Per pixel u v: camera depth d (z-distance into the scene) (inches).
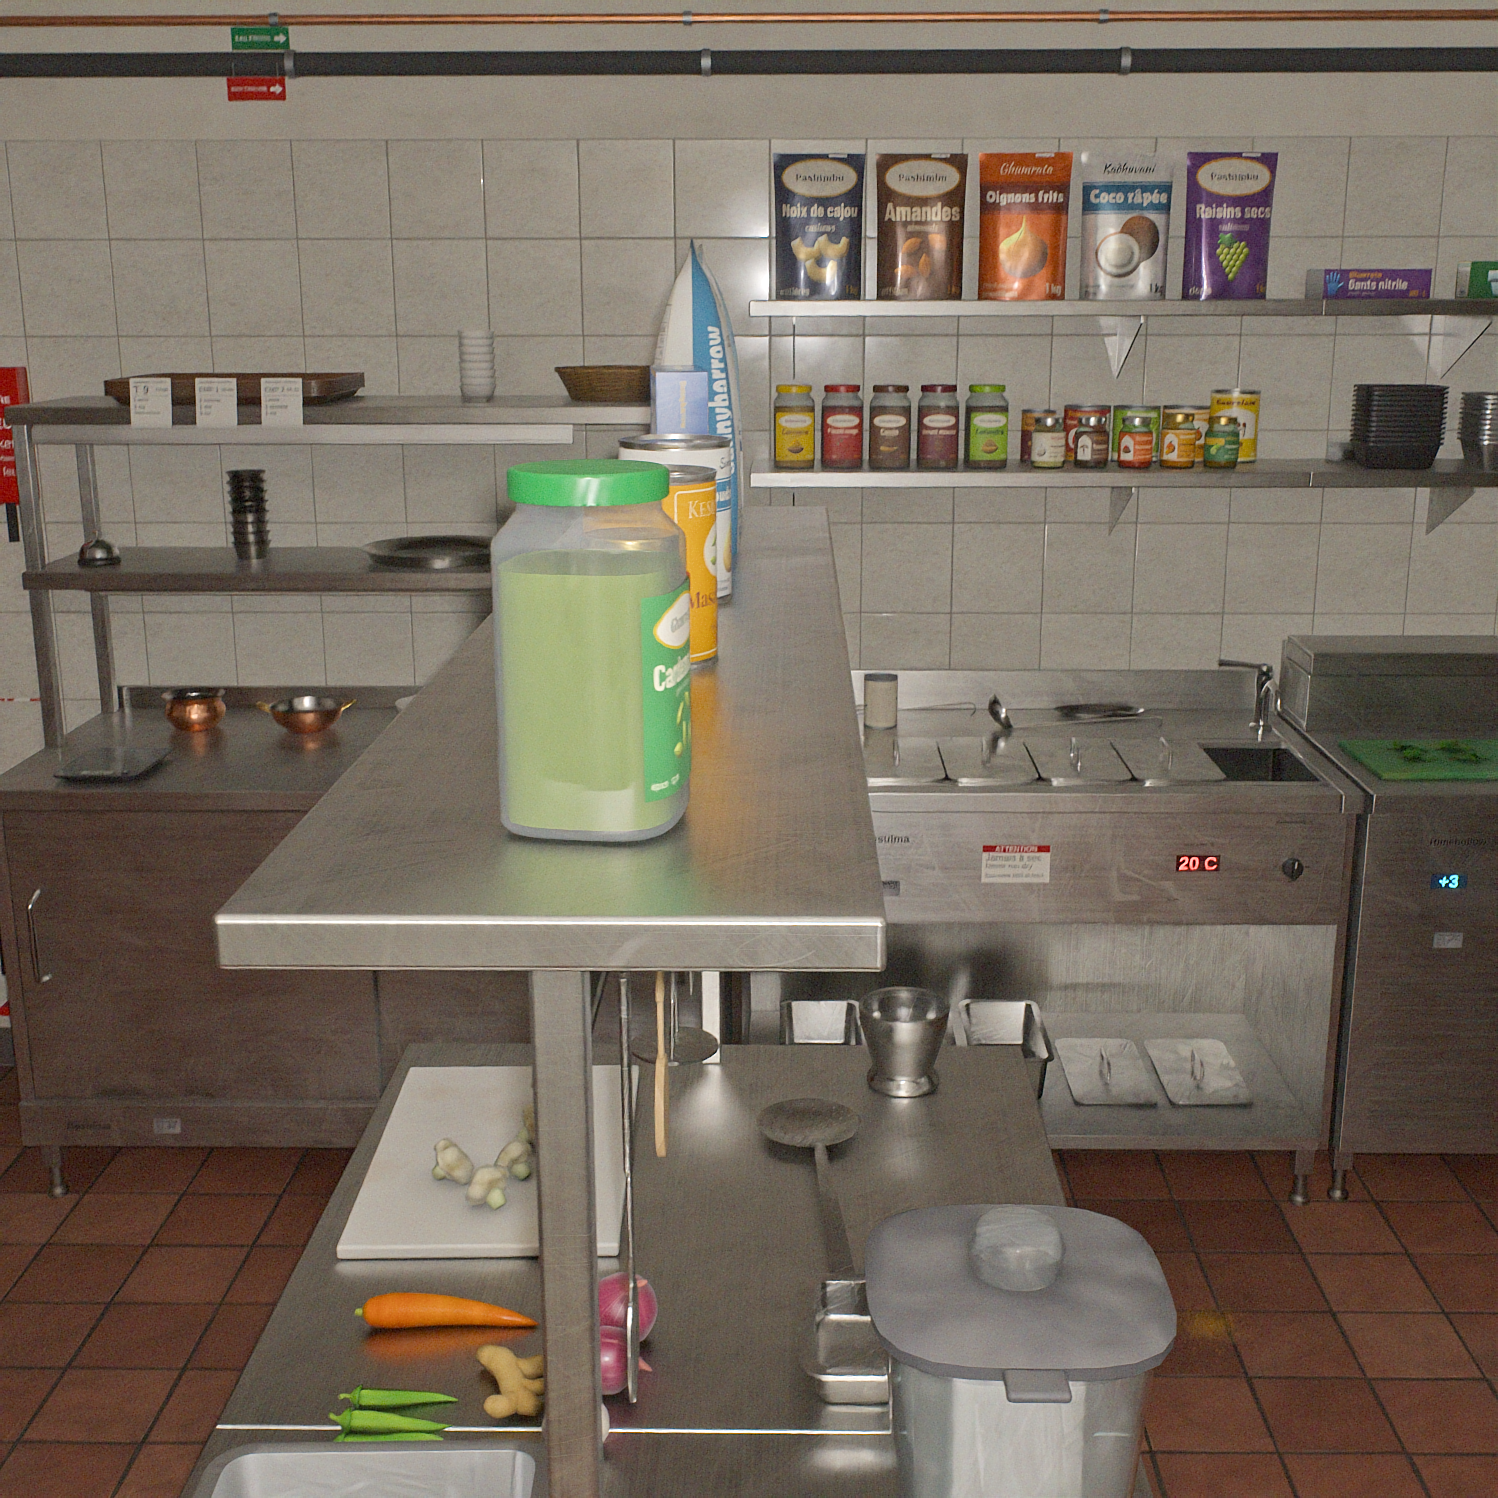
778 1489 56.42
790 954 29.00
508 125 148.34
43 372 154.03
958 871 135.87
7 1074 168.93
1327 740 148.09
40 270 151.86
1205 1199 145.49
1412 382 152.37
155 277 151.85
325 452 155.37
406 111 148.19
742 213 149.76
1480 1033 138.05
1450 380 152.28
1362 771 138.73
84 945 138.98
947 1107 82.47
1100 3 145.22
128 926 138.52
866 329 151.99
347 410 138.80
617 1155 76.75
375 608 158.80
